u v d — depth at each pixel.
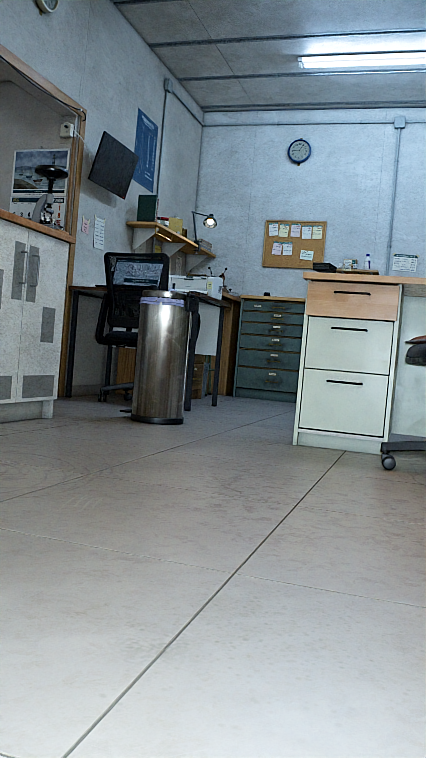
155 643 0.838
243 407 4.842
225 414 4.155
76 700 0.684
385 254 6.014
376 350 2.826
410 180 5.938
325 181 6.169
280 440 3.065
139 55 5.031
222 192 6.471
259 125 6.351
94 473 1.912
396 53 4.912
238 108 6.357
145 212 5.086
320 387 2.901
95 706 0.676
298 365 5.797
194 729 0.650
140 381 3.325
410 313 3.199
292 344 5.811
